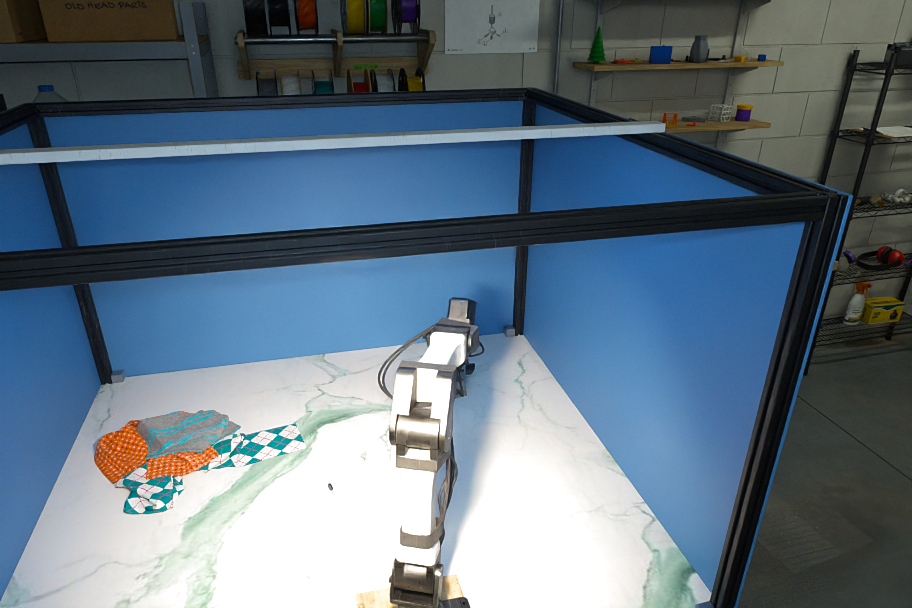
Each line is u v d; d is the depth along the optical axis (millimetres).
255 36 2101
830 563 2265
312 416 1696
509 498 1416
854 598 2132
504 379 1861
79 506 1394
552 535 1318
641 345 1349
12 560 1233
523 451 1564
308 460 1533
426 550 1029
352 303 1945
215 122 1638
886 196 3157
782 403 937
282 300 1887
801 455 2803
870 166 3222
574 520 1356
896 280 3614
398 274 1940
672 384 1246
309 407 1733
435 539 1045
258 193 1739
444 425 971
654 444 1339
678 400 1231
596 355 1572
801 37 2820
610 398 1520
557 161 1683
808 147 3076
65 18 1791
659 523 1348
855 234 3389
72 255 610
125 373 1868
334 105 1660
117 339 1819
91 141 1589
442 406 976
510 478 1475
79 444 1589
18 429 1313
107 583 1209
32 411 1384
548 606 1164
